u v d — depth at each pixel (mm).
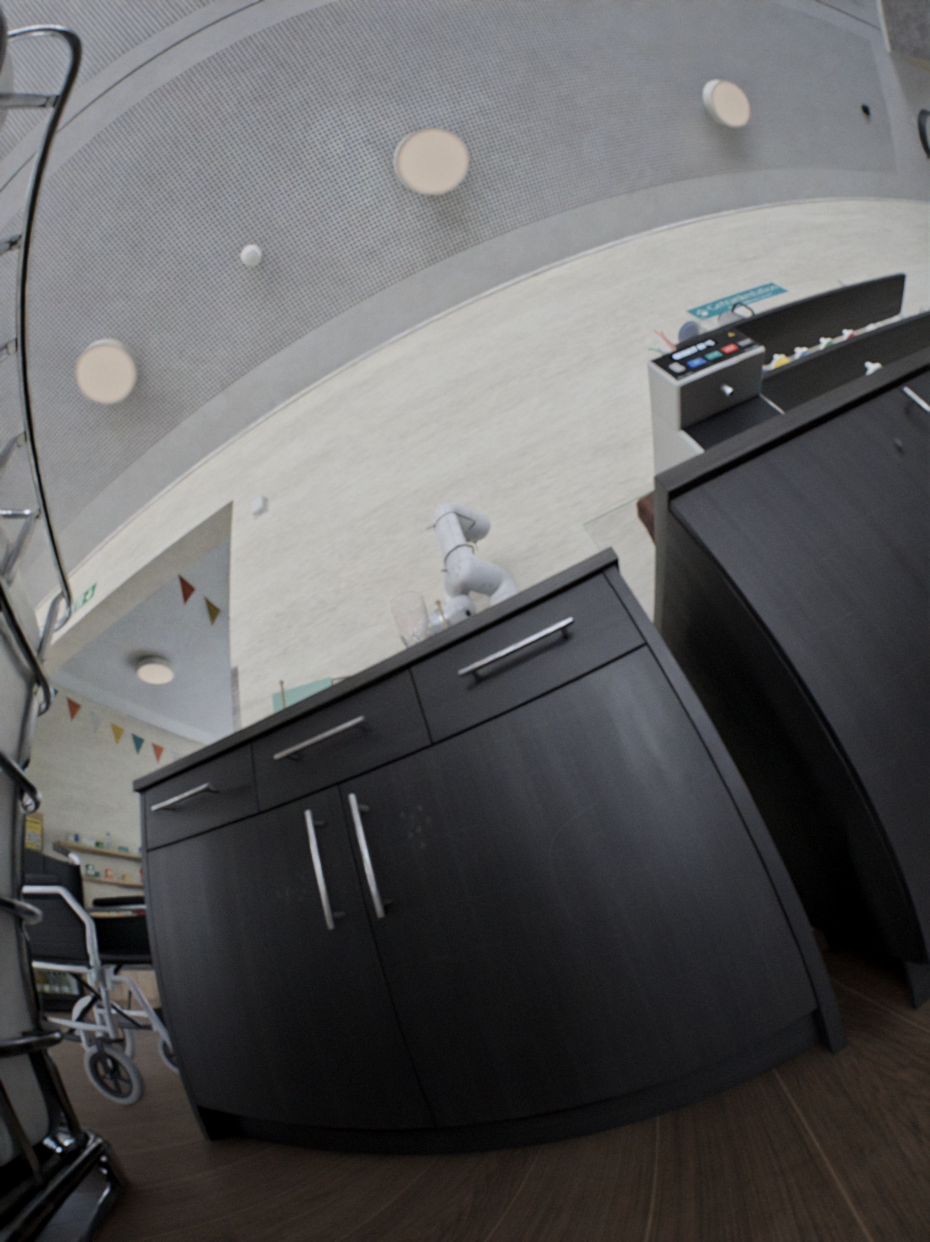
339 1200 276
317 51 1058
